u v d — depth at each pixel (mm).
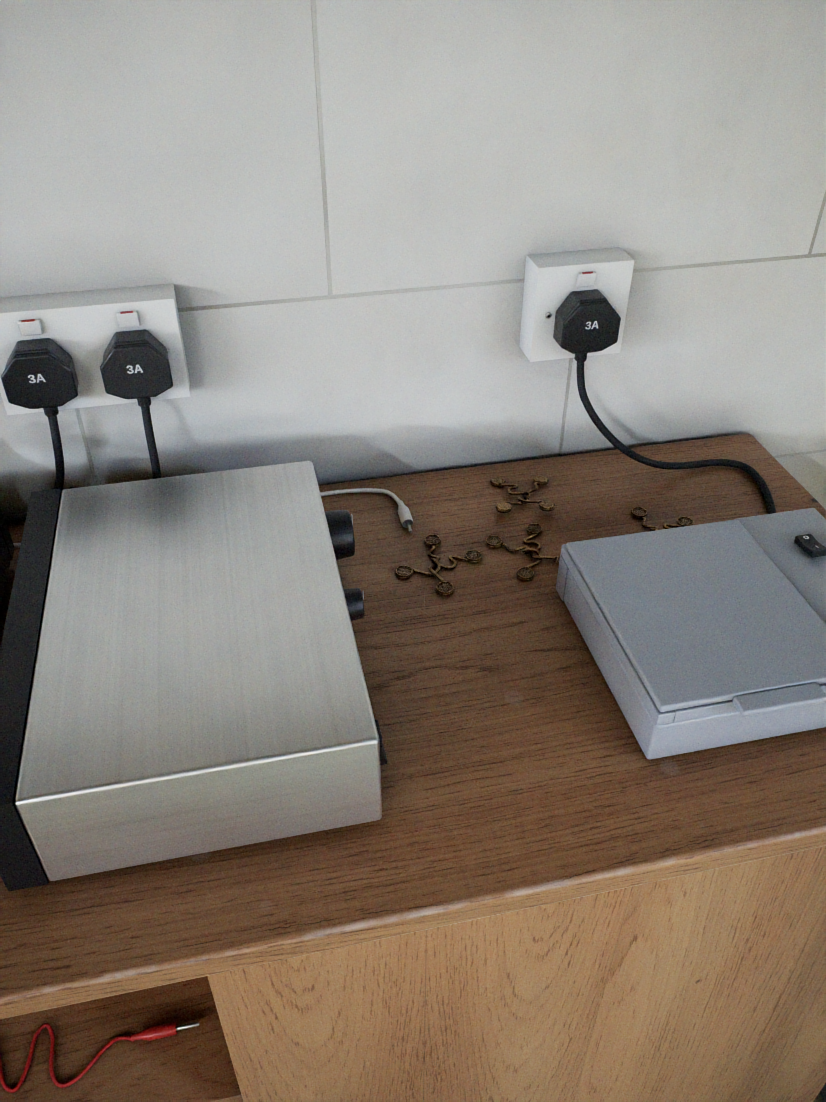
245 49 638
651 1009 722
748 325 872
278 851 549
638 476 872
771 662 597
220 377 786
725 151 760
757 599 647
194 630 579
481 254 769
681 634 618
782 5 699
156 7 612
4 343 695
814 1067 897
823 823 565
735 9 693
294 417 825
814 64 732
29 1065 716
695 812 571
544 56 684
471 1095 749
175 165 674
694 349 875
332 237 733
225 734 512
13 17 598
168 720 520
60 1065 717
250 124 668
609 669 641
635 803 576
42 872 515
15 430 774
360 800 539
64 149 652
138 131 655
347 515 712
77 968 492
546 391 868
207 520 672
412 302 782
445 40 662
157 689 539
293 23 635
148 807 501
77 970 491
